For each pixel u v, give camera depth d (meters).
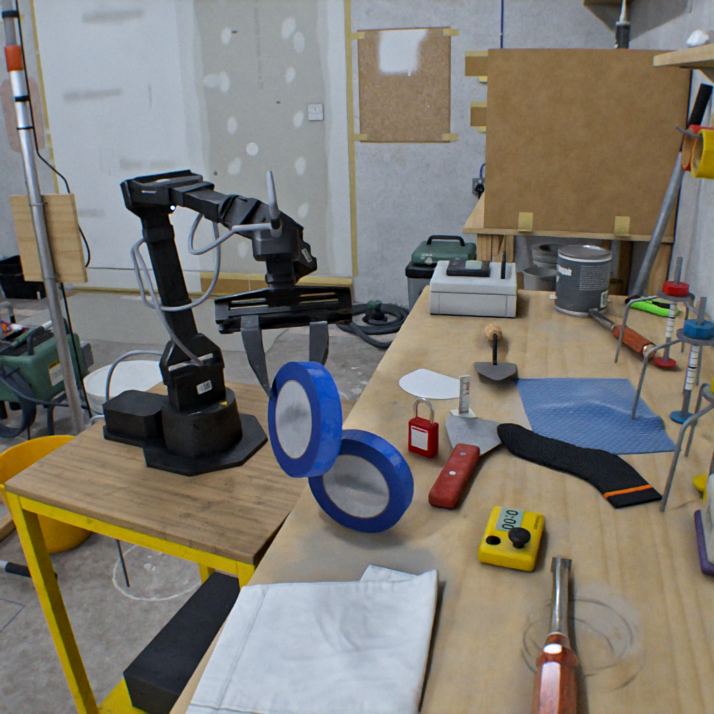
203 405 1.100
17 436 2.660
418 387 1.112
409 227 3.852
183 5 3.667
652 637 0.599
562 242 3.662
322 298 0.760
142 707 1.274
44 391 2.439
